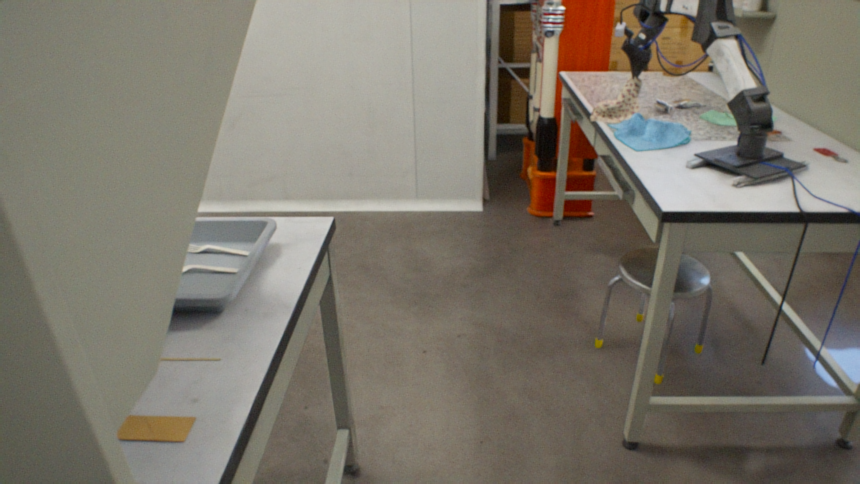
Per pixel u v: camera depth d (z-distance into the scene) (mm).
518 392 1853
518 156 3818
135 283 487
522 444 1660
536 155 2884
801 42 1859
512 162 3720
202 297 912
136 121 487
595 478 1544
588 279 2446
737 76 1447
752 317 2169
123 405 467
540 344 2067
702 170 1483
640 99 2132
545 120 2777
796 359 1944
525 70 3868
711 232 1300
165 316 539
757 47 2147
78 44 407
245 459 761
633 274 1840
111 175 451
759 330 2096
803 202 1295
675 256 1329
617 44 3587
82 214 415
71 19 398
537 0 2972
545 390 1857
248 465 772
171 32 545
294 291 1016
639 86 1876
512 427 1720
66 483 453
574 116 2156
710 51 1514
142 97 496
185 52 574
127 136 473
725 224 1289
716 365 1933
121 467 457
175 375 823
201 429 729
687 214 1272
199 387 799
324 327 1351
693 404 1544
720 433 1666
